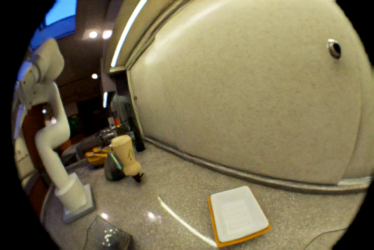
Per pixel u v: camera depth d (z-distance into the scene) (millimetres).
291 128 178
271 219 143
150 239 143
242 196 205
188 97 356
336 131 99
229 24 187
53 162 132
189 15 238
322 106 118
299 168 176
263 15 129
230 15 174
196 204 240
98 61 1129
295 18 87
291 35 114
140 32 366
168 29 311
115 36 284
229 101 264
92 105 4753
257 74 197
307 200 132
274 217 144
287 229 100
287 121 182
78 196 178
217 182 305
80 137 2479
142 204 248
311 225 69
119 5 153
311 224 71
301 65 127
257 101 217
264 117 216
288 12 89
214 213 165
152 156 536
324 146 125
